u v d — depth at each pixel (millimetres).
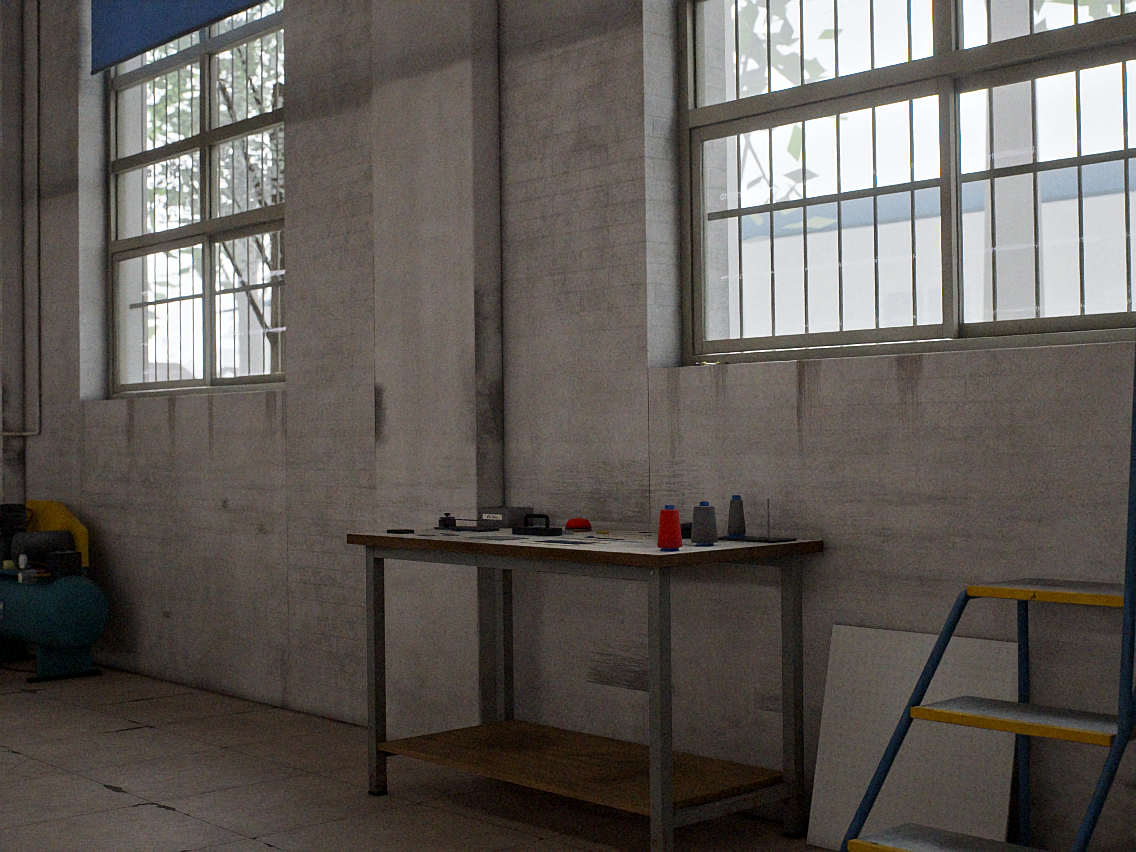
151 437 6836
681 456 4426
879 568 3911
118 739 5413
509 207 4994
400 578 5240
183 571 6620
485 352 4969
